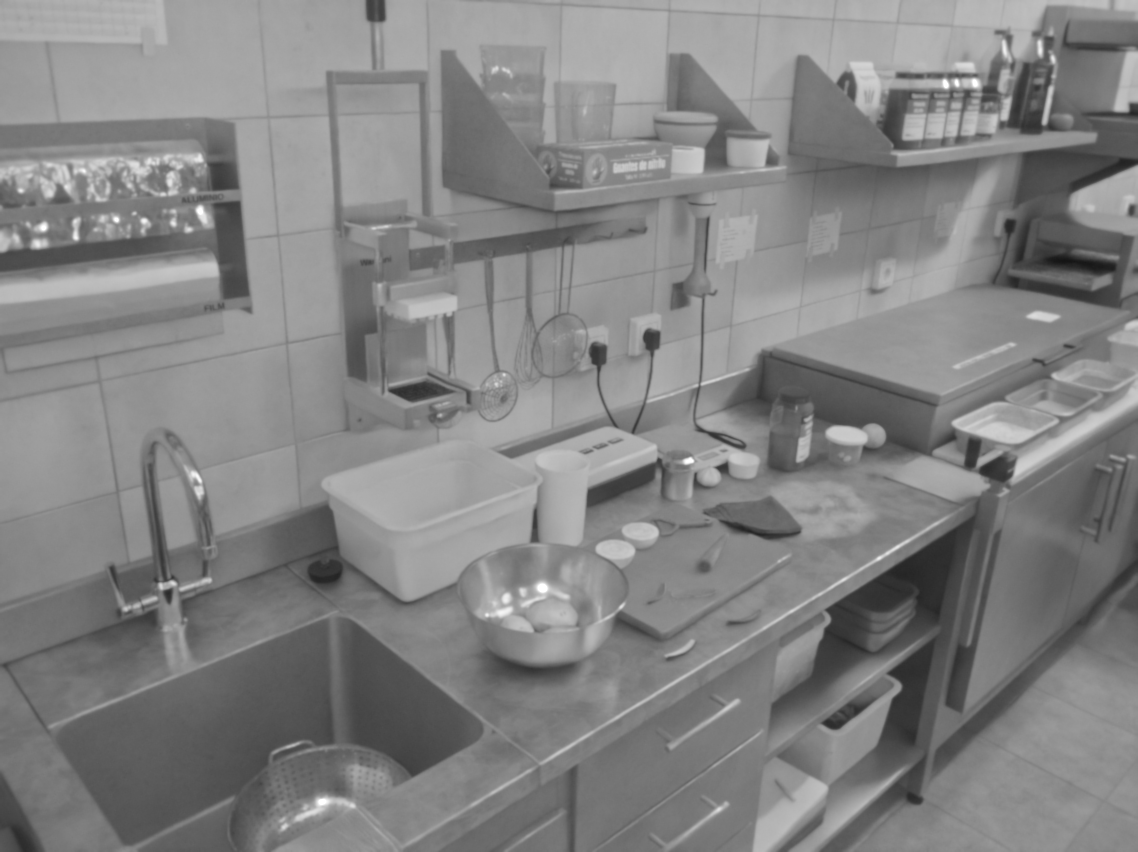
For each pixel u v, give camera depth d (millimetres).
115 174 1296
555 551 1608
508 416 2036
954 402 2324
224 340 1560
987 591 2282
